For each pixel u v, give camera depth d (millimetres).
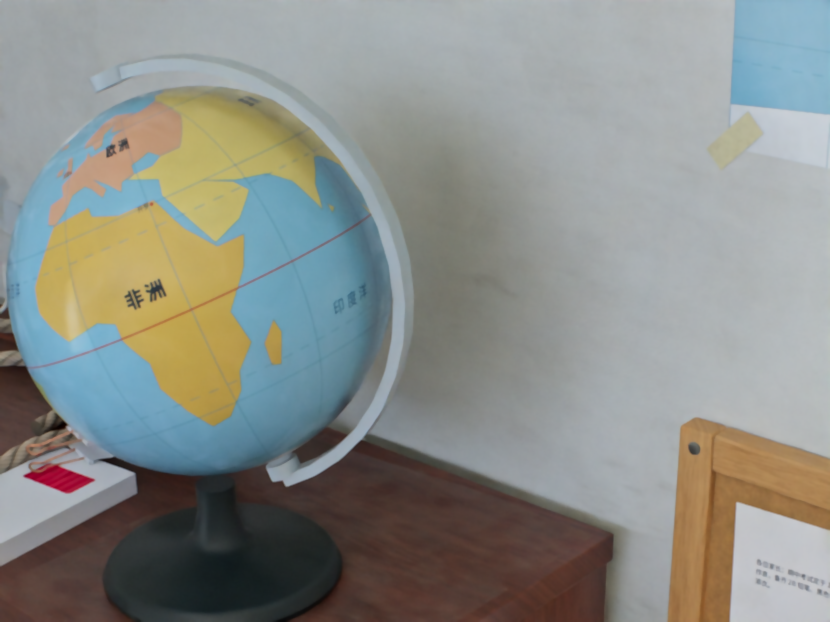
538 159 864
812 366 794
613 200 840
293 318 701
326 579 828
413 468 973
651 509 900
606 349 880
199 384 696
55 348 704
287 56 964
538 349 914
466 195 908
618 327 869
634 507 908
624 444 896
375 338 758
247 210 686
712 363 836
